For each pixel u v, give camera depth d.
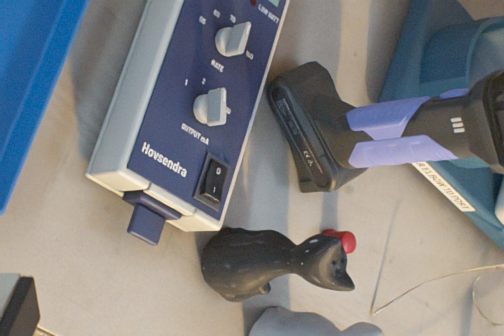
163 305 0.655
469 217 0.882
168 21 0.625
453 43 0.802
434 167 0.824
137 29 0.648
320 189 0.728
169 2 0.634
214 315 0.684
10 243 0.581
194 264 0.675
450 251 0.876
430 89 0.804
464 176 0.847
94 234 0.621
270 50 0.681
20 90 0.589
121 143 0.599
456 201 0.861
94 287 0.619
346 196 0.786
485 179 0.868
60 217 0.605
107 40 0.638
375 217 0.809
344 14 0.800
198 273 0.677
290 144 0.741
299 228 0.748
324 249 0.605
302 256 0.617
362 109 0.700
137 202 0.619
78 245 0.613
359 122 0.692
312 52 0.771
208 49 0.642
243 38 0.637
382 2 0.834
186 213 0.625
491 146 0.615
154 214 0.624
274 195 0.732
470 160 0.820
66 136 0.612
